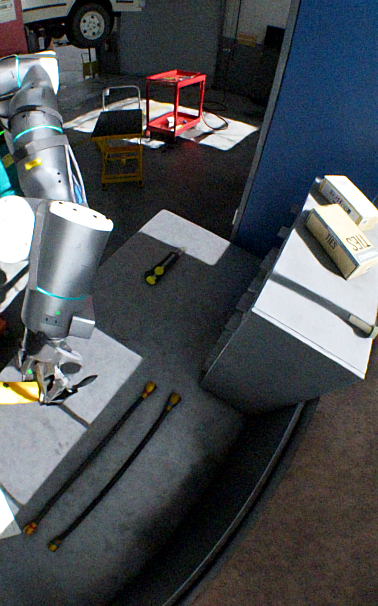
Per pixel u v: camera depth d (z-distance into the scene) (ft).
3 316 5.412
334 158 1.699
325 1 0.798
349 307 0.910
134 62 17.295
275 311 0.886
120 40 15.934
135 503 1.525
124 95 14.294
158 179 8.462
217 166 9.169
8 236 1.025
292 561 0.580
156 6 12.192
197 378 2.116
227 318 2.440
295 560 0.578
